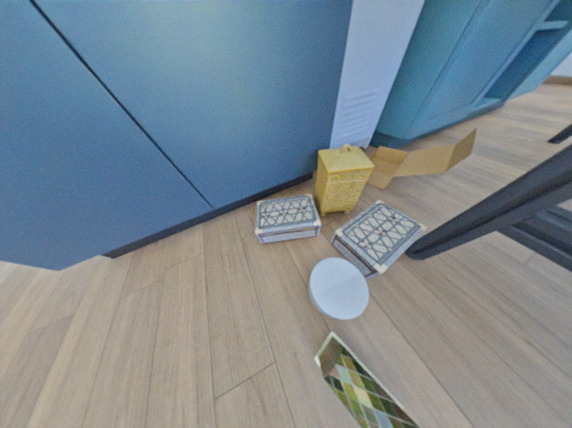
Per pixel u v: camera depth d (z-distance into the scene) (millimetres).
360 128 569
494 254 322
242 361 257
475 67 434
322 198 390
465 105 578
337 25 234
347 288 224
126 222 321
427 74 433
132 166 251
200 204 378
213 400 228
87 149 209
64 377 263
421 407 198
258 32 202
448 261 326
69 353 290
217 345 276
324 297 219
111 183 255
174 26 168
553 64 674
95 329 317
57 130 183
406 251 347
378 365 233
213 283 360
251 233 452
